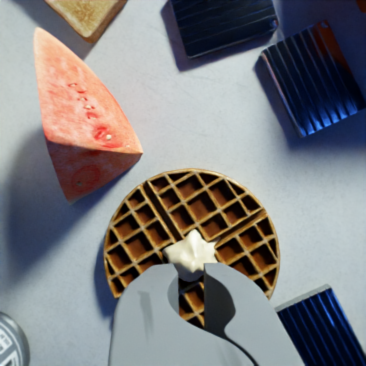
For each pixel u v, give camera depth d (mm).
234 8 242
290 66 241
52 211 268
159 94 258
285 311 247
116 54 259
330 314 245
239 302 112
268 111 252
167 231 244
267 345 88
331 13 246
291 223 254
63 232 268
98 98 230
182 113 257
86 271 267
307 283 254
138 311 107
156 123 259
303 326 247
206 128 256
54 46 208
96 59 261
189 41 245
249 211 244
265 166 254
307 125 242
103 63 260
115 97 261
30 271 271
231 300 117
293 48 240
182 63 256
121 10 258
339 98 239
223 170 256
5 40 266
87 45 261
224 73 254
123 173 262
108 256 249
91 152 208
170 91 257
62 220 268
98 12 247
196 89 256
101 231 265
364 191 249
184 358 83
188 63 255
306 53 240
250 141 254
